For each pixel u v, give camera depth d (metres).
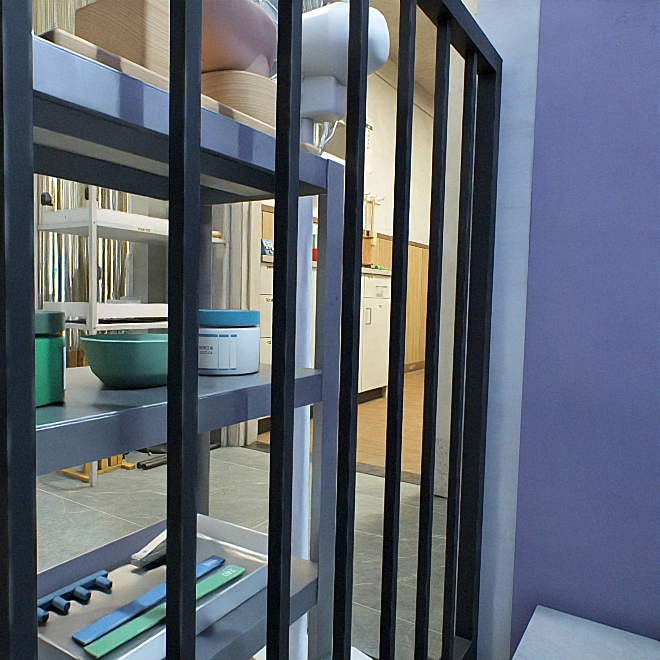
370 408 3.358
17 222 0.264
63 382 0.396
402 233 0.631
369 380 3.482
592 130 0.826
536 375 0.883
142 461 2.103
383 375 3.647
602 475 0.838
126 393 0.433
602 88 0.817
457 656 0.889
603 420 0.834
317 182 0.552
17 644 0.275
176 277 0.357
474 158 0.894
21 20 0.260
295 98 0.444
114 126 0.454
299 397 0.546
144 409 0.386
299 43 0.444
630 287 0.808
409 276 5.016
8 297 0.262
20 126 0.262
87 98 0.336
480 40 0.796
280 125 0.444
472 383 0.911
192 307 0.362
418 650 0.764
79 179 0.567
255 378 0.529
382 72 4.374
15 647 0.274
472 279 0.904
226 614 0.519
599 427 0.837
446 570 0.855
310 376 0.560
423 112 5.090
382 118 4.416
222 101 0.521
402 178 0.629
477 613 0.946
